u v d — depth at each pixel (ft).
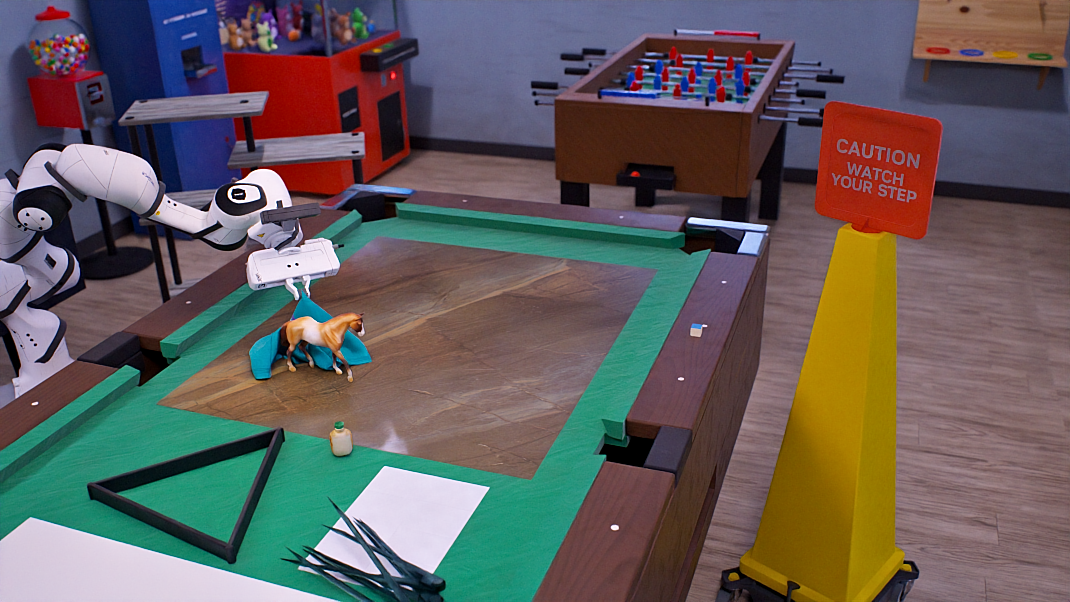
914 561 8.595
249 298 7.897
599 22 17.970
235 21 17.251
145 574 5.012
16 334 7.401
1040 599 8.102
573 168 12.529
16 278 7.206
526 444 6.036
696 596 8.285
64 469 5.886
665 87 14.268
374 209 10.021
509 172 18.893
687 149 11.901
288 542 5.235
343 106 17.759
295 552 4.991
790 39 16.931
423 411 6.411
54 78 13.770
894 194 6.496
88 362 6.873
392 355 7.116
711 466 7.032
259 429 6.258
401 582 4.756
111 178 6.537
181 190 15.661
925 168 6.274
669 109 11.768
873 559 7.651
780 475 7.558
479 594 4.845
